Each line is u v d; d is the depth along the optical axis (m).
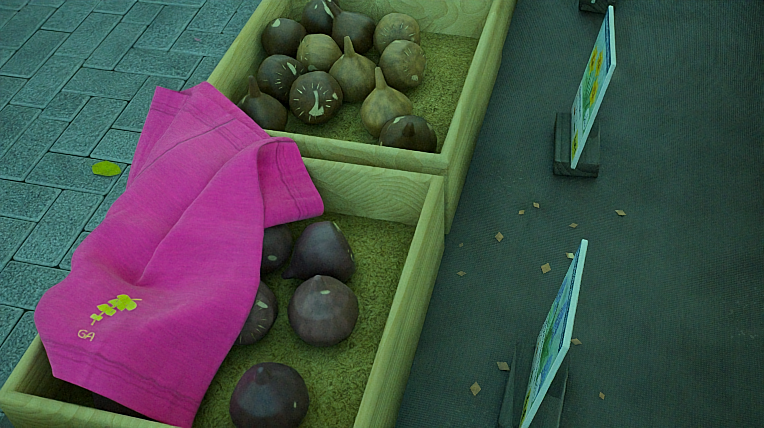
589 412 0.586
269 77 0.757
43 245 1.789
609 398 0.593
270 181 0.640
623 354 0.618
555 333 0.518
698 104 0.813
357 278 0.635
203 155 0.657
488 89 0.813
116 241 0.607
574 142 0.742
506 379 0.608
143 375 0.532
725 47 0.876
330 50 0.783
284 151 0.653
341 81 0.763
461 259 0.691
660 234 0.698
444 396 0.601
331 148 0.676
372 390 0.510
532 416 0.532
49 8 2.468
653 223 0.707
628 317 0.641
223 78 0.759
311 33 0.839
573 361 0.616
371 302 0.620
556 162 0.744
